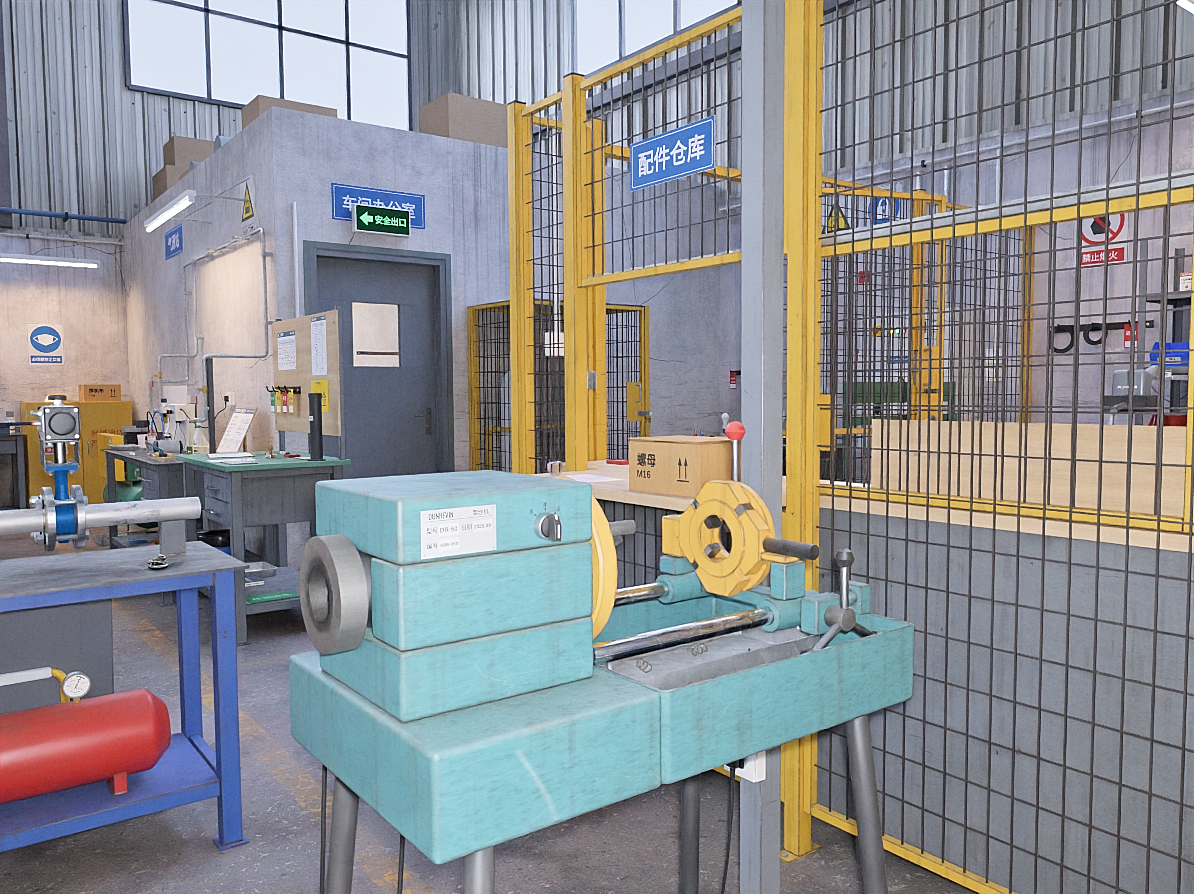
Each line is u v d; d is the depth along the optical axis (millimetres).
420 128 6594
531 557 1024
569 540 1055
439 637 959
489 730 921
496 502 993
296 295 5365
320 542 990
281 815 2551
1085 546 1793
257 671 3875
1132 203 1657
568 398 3009
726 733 1097
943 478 2035
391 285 5829
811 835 2414
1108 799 1779
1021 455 1889
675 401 7232
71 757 2197
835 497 2217
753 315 1785
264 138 5382
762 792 1827
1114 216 5000
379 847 2368
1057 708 1852
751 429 1803
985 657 1973
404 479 1125
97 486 8496
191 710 2676
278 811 2576
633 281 6919
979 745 1993
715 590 1374
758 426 1787
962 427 1992
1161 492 1680
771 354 1785
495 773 902
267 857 2321
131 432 7117
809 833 2315
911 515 2049
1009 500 1890
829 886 2166
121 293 8959
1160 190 1621
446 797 870
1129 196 1670
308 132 5386
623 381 6905
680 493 2266
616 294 6827
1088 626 1795
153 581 2243
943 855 1988
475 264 6097
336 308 4479
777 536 1819
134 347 8748
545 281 6439
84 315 8776
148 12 9033
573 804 962
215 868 2269
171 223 7329
